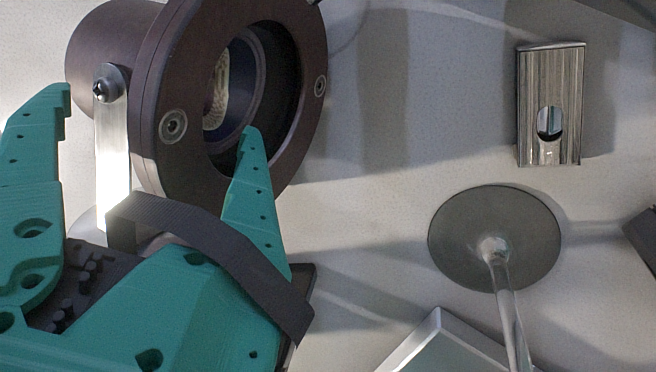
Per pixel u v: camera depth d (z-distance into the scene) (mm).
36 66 237
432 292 242
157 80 119
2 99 249
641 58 182
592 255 217
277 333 92
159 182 127
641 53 182
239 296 93
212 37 132
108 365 71
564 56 182
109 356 72
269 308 91
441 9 190
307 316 96
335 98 213
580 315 231
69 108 146
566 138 194
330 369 277
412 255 236
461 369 236
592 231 213
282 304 93
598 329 232
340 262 246
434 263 236
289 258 252
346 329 263
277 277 96
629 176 200
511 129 203
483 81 197
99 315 76
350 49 203
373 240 237
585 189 206
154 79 120
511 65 193
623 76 186
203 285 86
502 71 194
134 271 84
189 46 124
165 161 126
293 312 94
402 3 192
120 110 153
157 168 125
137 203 102
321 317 263
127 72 153
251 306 94
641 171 199
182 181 134
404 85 204
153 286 83
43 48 232
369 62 203
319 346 272
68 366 69
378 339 261
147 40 124
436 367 238
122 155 158
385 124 213
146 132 122
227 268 89
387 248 238
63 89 141
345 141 220
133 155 128
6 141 117
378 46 200
